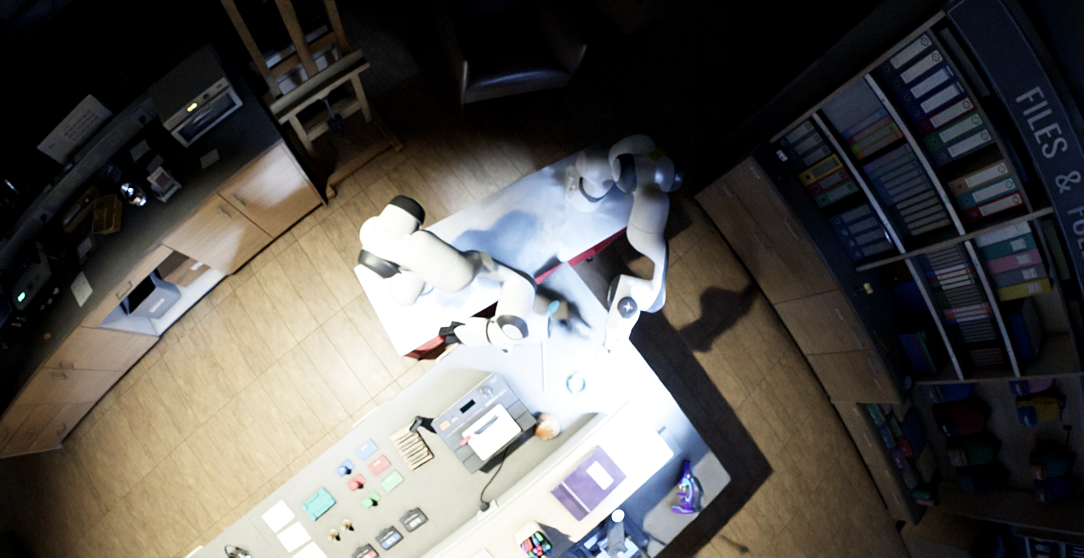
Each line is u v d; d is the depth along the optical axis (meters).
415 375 2.543
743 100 3.245
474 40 2.238
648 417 1.788
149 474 2.151
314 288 2.529
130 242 1.557
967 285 1.616
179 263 2.071
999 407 1.853
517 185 1.912
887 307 2.222
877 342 2.168
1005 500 1.883
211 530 2.172
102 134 1.470
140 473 2.139
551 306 1.796
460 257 1.121
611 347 1.513
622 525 1.516
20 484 1.874
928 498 2.360
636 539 1.668
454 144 2.802
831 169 2.008
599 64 3.074
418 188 2.721
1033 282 1.235
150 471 2.157
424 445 1.614
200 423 2.279
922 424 2.561
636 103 3.063
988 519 1.920
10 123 2.240
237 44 2.688
